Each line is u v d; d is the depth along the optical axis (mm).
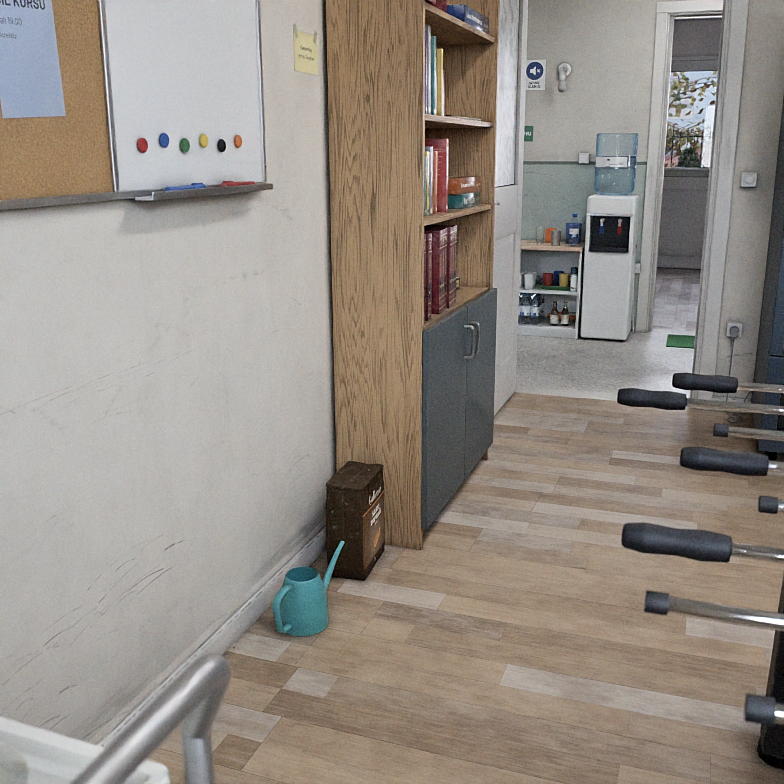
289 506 2490
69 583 1606
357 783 1714
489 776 1731
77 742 639
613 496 3147
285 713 1934
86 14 1489
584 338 5807
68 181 1489
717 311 4061
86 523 1639
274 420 2351
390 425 2655
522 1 3904
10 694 1481
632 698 1977
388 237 2499
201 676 543
